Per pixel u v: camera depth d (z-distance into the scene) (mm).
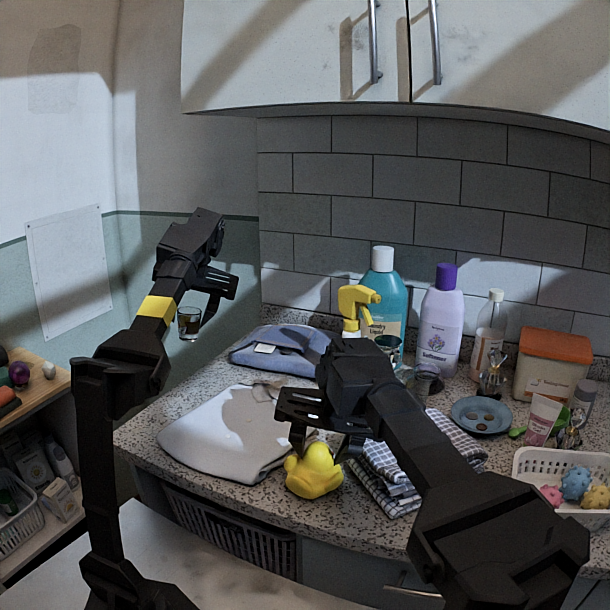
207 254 717
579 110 491
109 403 429
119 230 1368
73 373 455
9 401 752
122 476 1492
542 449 576
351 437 560
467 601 168
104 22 1072
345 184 993
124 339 516
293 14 627
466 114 701
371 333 932
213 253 725
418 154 900
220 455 672
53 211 1110
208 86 737
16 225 993
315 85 658
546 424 591
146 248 1336
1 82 805
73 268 1213
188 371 1426
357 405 407
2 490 869
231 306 1259
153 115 1172
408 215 954
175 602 524
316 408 582
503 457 655
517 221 852
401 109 722
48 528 865
